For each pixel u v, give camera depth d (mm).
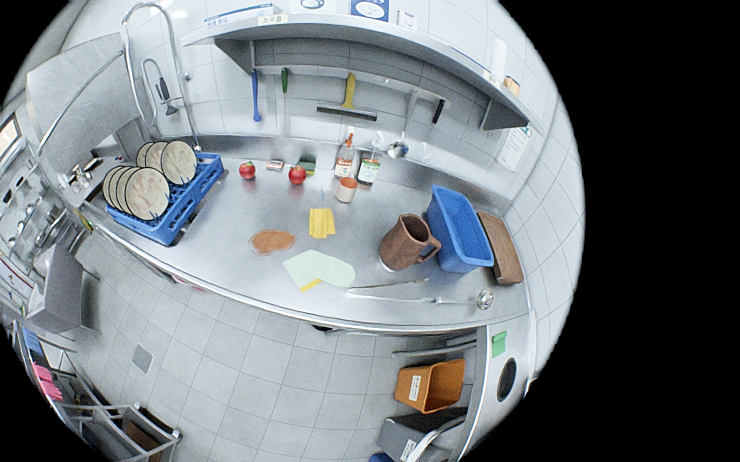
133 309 1096
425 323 365
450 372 491
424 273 476
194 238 607
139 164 713
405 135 621
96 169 1167
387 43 309
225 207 708
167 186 692
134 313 1073
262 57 545
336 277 497
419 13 214
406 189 768
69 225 1391
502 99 178
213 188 1039
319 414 655
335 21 229
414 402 439
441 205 513
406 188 773
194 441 417
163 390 683
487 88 203
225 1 343
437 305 393
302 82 598
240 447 448
